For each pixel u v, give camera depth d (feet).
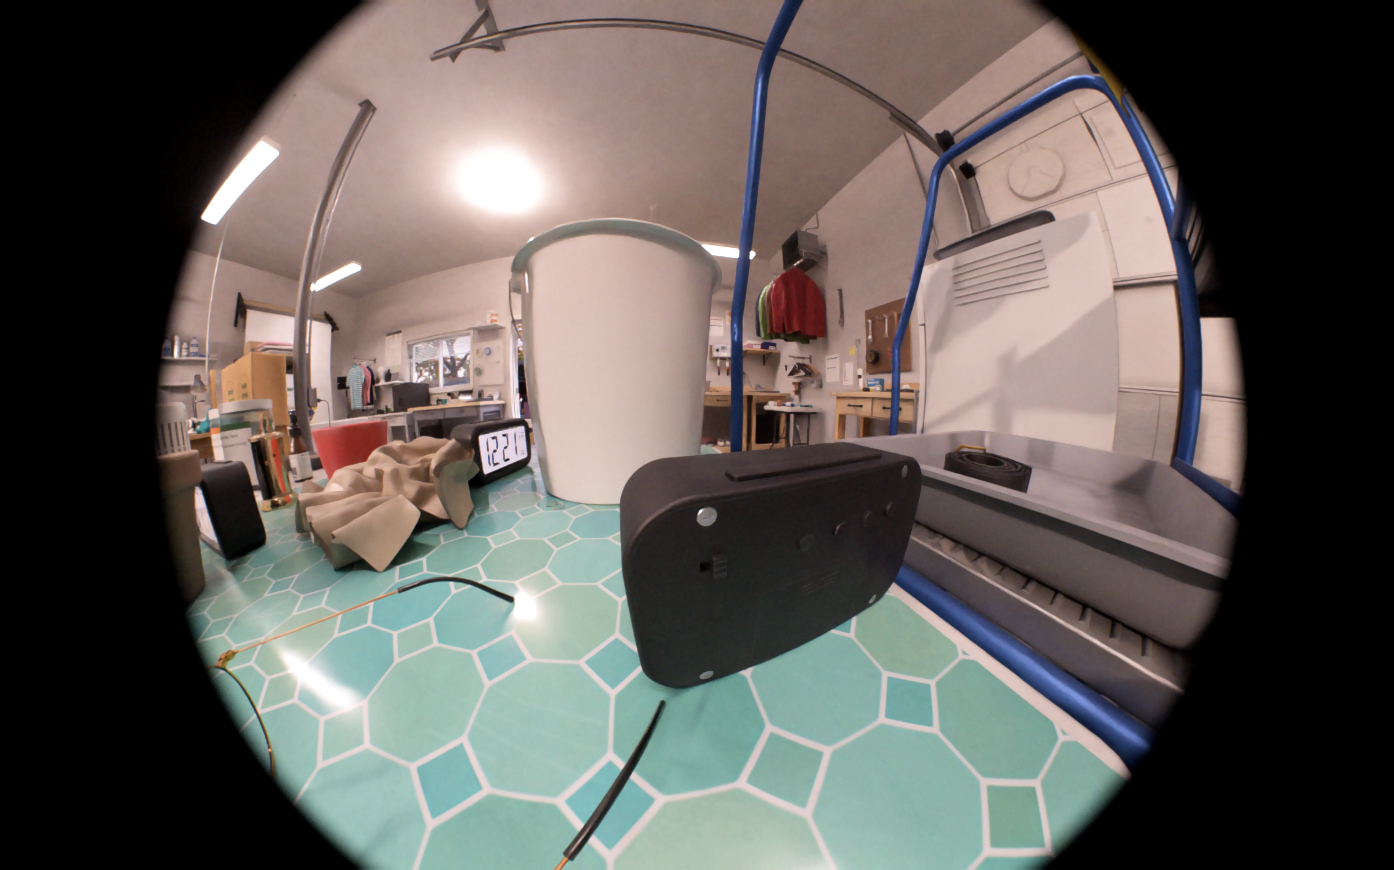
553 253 0.596
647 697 0.215
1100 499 0.300
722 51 1.998
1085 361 0.519
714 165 5.406
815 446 0.377
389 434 8.378
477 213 5.477
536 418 0.766
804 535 0.234
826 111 3.108
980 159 1.769
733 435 1.590
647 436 0.775
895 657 0.226
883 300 5.417
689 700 0.214
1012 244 0.771
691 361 0.847
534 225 7.148
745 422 10.366
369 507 0.335
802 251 7.097
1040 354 0.791
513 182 4.769
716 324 11.356
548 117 3.041
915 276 1.451
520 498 0.783
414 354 8.318
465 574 0.367
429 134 2.032
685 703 0.210
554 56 1.625
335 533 0.217
